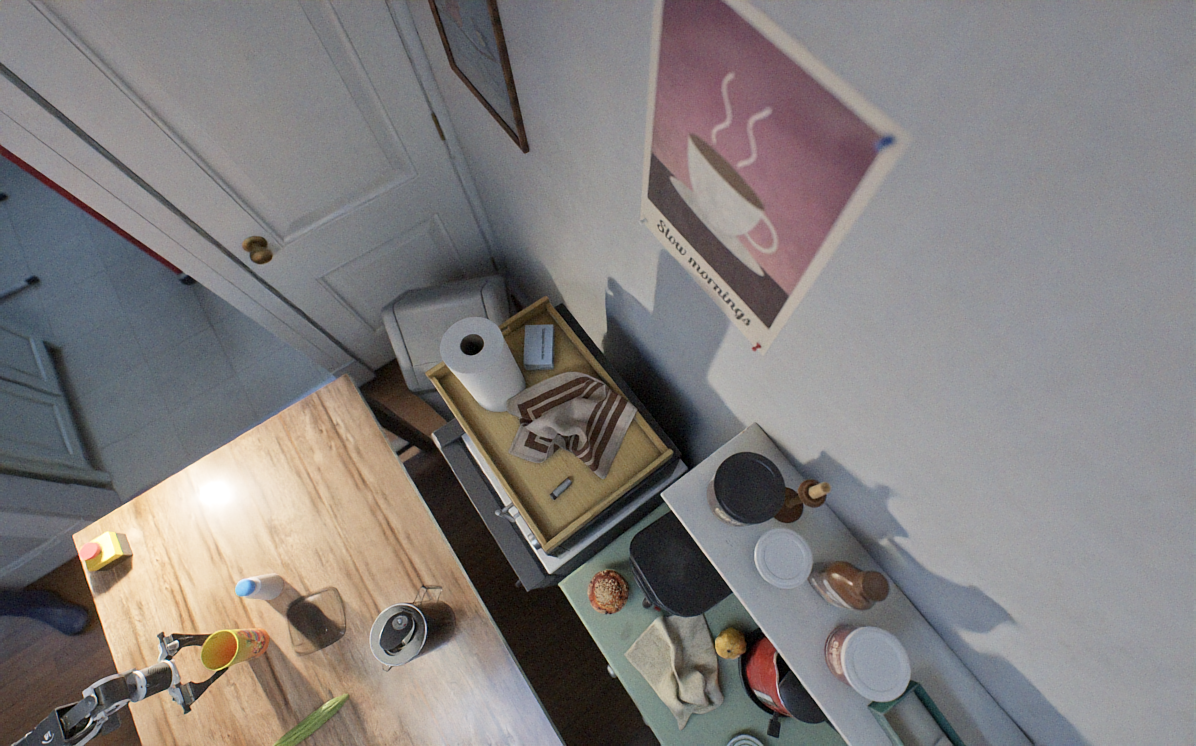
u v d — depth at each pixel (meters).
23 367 2.132
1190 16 0.237
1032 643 0.620
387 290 2.036
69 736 0.980
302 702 1.245
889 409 0.591
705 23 0.486
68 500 1.948
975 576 0.640
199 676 1.264
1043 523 0.493
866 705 0.778
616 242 1.011
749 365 0.831
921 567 0.740
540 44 0.797
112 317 2.493
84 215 2.712
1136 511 0.404
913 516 0.680
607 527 1.321
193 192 1.324
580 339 1.218
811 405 0.737
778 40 0.429
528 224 1.530
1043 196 0.331
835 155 0.448
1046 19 0.280
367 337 2.175
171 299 2.531
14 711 1.899
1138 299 0.320
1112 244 0.314
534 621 2.015
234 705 1.242
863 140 0.416
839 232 0.496
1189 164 0.265
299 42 1.216
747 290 0.700
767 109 0.483
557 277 1.611
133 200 1.237
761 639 1.163
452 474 2.223
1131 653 0.495
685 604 0.979
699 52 0.515
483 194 1.834
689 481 0.899
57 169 1.105
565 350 1.175
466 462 1.384
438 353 1.636
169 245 1.369
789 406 0.796
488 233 2.103
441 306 1.573
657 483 1.267
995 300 0.401
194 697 1.098
